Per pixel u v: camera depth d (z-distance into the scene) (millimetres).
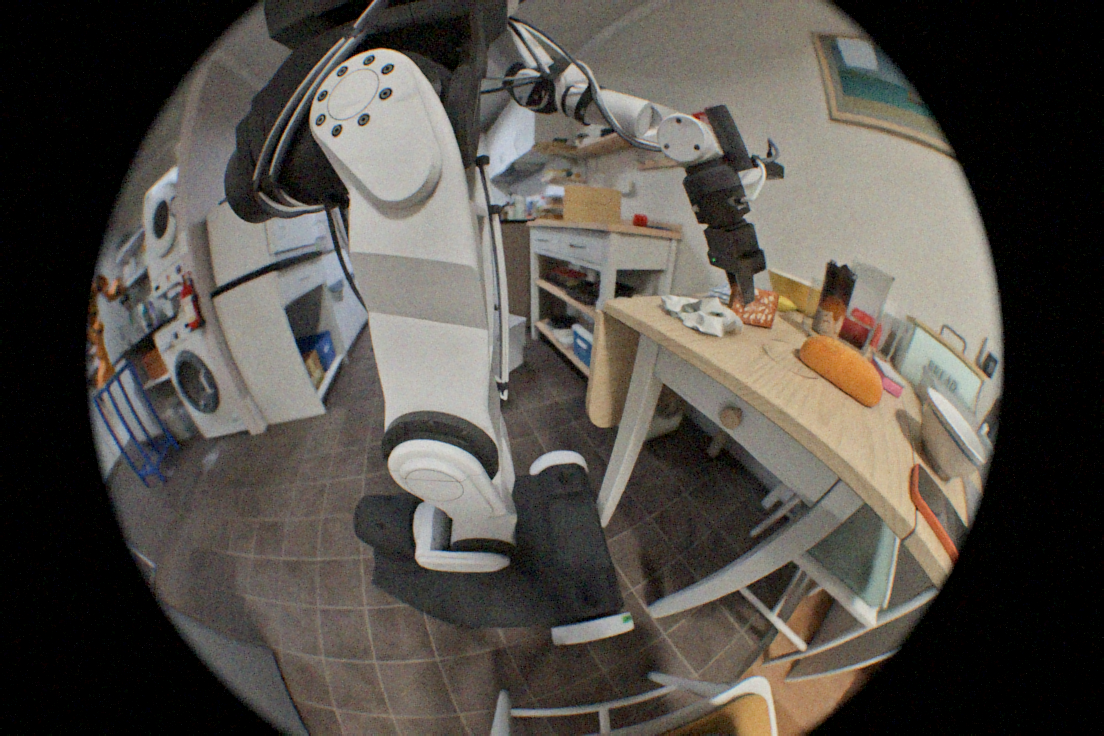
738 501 742
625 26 593
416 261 150
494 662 343
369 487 806
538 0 440
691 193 267
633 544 673
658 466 955
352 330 1809
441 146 114
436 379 226
